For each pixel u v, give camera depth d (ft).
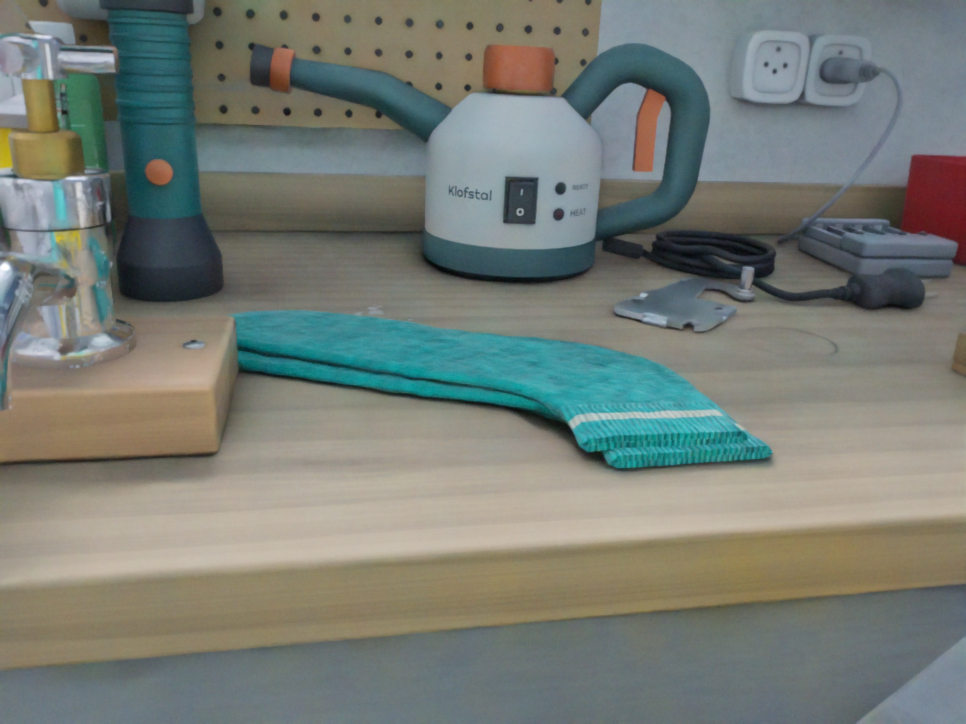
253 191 2.269
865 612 1.050
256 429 1.104
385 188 2.335
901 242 2.090
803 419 1.220
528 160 1.793
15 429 0.964
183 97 1.569
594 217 1.975
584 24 2.263
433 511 0.924
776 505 0.972
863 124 2.604
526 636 0.958
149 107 1.534
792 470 1.061
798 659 1.057
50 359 1.012
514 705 0.992
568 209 1.870
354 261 2.031
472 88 2.266
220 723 0.919
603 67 1.900
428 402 1.217
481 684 0.971
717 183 2.525
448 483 0.987
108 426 0.984
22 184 0.946
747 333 1.613
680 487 1.004
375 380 1.245
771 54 2.387
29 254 0.899
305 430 1.108
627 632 0.986
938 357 1.525
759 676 1.054
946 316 1.797
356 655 0.922
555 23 2.247
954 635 1.097
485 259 1.874
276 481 0.973
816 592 0.967
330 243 2.213
